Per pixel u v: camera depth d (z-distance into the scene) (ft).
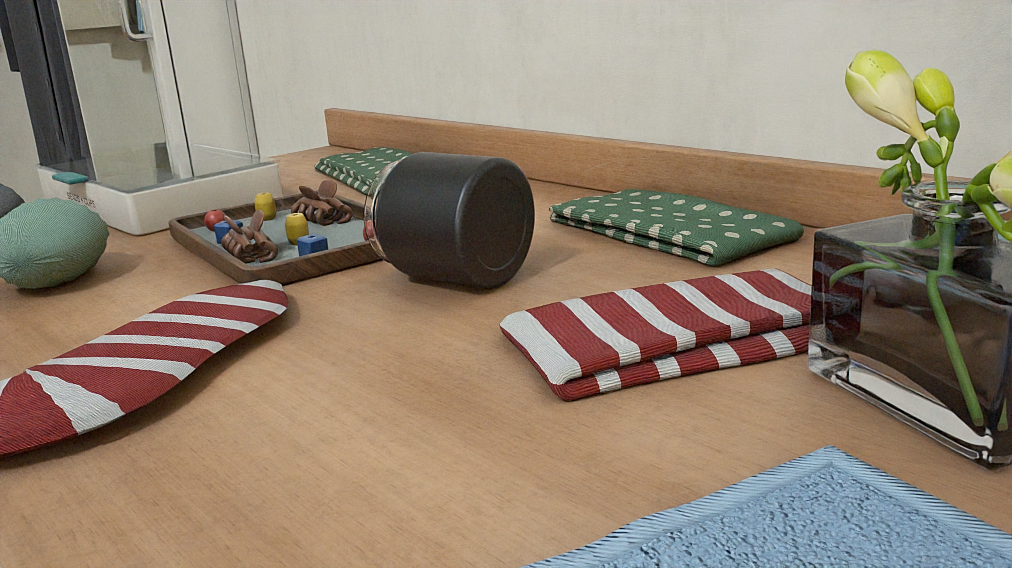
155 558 0.962
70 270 1.903
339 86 3.581
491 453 1.133
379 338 1.535
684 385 1.284
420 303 1.693
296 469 1.125
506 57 2.783
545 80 2.678
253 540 0.983
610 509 0.996
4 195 2.248
